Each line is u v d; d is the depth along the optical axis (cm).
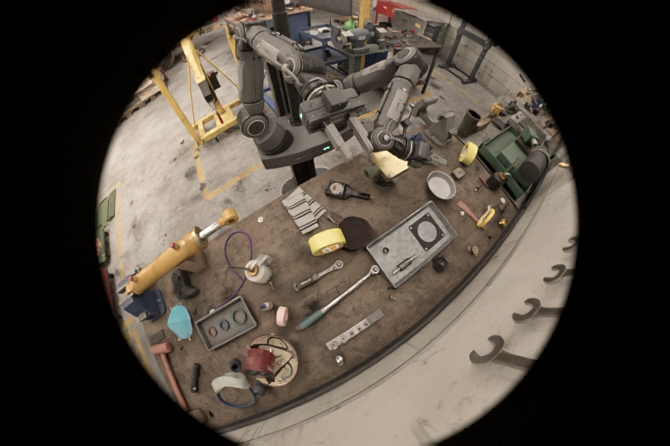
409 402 27.0
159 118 243.9
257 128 66.2
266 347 61.4
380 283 72.3
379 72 55.0
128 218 175.6
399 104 47.9
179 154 208.1
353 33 128.6
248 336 64.2
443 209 83.1
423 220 80.6
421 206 83.3
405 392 30.9
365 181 87.0
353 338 65.2
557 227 36.8
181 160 204.1
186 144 213.9
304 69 30.9
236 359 59.7
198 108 242.5
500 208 82.6
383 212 82.1
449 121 84.4
